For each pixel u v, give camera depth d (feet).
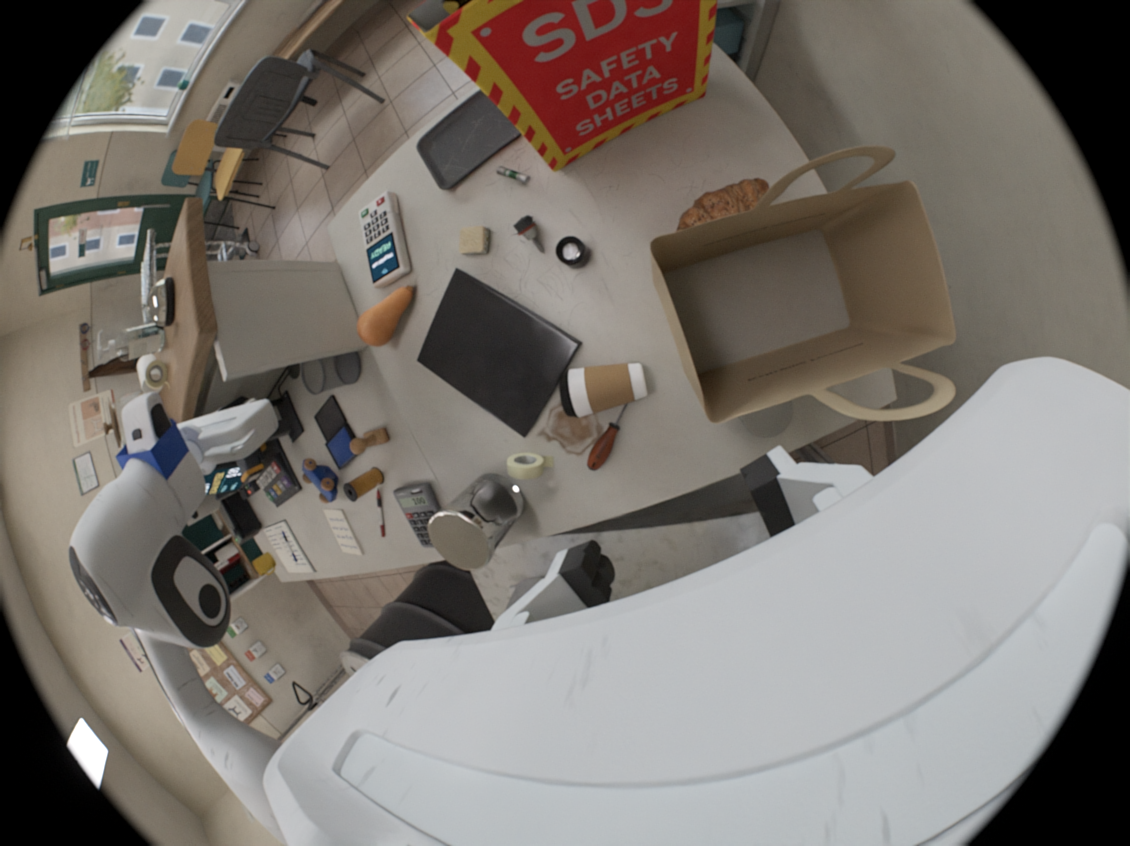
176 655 0.440
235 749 0.362
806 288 1.154
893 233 0.604
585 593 0.333
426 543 2.150
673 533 2.086
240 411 0.855
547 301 1.510
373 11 2.737
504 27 0.438
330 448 2.208
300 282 1.482
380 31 3.038
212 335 0.929
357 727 0.170
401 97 3.520
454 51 0.464
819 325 1.179
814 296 1.151
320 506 2.581
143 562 0.342
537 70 0.641
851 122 1.303
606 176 1.261
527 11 0.402
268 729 4.353
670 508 3.411
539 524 1.878
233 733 0.420
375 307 1.604
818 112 1.581
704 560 2.078
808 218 0.808
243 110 1.790
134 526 0.343
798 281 1.158
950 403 1.652
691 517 2.093
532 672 0.169
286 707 5.319
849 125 1.351
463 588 4.217
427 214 1.536
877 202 0.608
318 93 3.770
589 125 1.028
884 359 0.643
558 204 1.359
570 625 0.196
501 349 1.604
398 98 3.536
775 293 1.208
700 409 1.453
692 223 1.128
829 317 1.153
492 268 1.533
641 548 2.184
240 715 3.895
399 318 1.703
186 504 0.575
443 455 1.934
